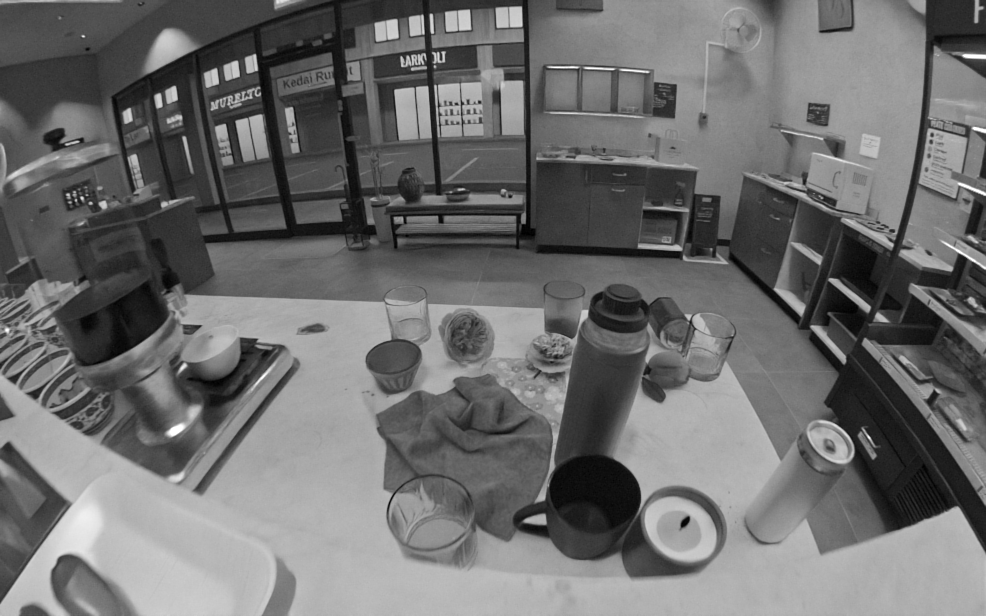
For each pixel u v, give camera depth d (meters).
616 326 0.311
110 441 0.416
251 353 0.654
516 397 0.567
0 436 0.209
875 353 1.029
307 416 0.553
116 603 0.117
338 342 0.739
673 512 0.303
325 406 0.574
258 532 0.192
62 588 0.106
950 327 0.921
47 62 2.301
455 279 2.899
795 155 2.368
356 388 0.613
